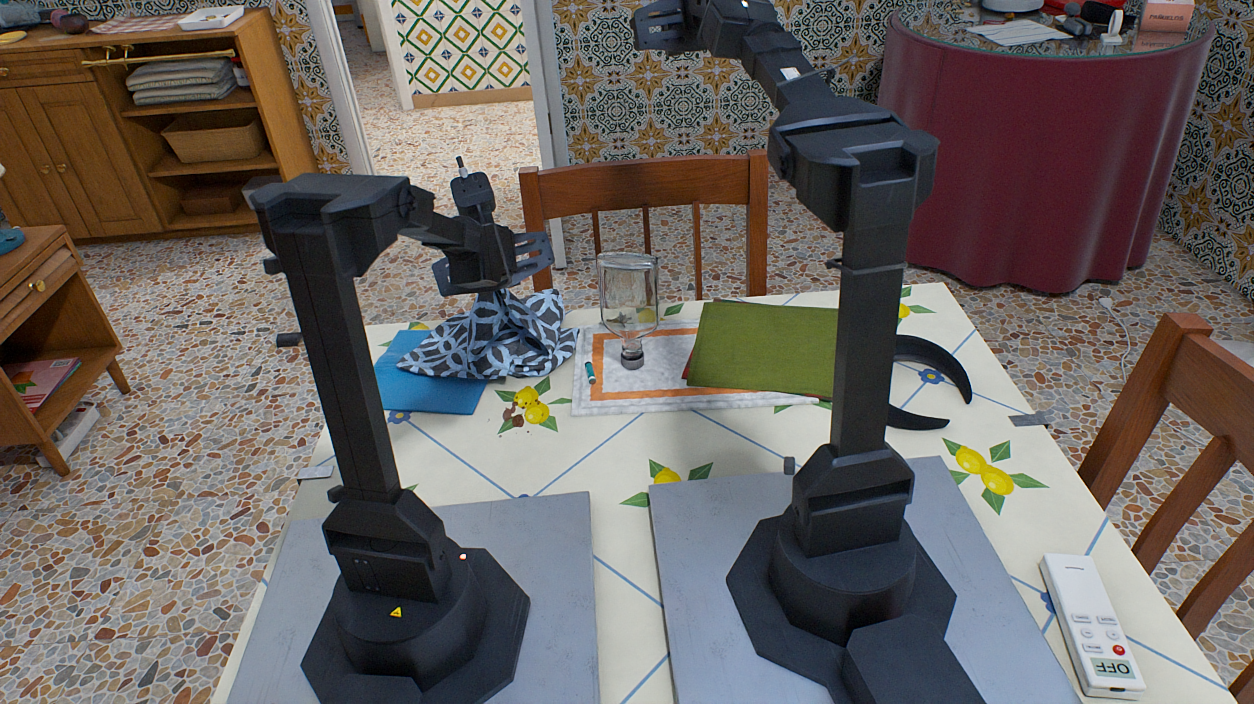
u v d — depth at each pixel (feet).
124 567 6.111
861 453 2.185
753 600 2.524
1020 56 7.196
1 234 6.680
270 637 2.562
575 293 8.940
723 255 9.422
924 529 2.747
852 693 2.233
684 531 2.808
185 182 10.977
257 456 7.052
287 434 7.270
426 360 3.766
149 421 7.556
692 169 4.230
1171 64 7.089
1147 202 8.014
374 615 2.284
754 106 11.024
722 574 2.648
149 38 9.060
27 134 9.643
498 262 2.743
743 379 3.534
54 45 9.065
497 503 2.975
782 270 9.057
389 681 2.213
